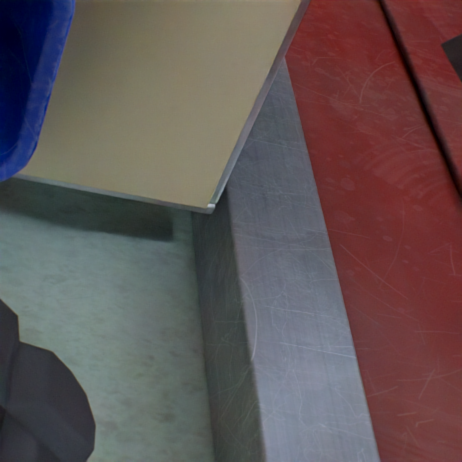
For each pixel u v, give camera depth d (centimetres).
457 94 71.8
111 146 48.5
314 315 47.9
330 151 61.9
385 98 69.1
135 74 46.0
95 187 50.0
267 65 46.2
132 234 56.0
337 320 48.1
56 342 48.4
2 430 7.8
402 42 75.5
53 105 46.7
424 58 74.5
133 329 50.6
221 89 46.9
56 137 47.9
